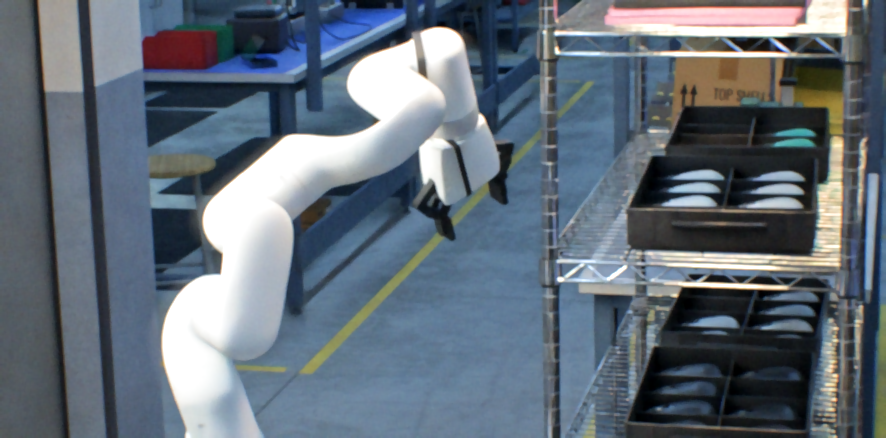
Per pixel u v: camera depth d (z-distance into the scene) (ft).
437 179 8.351
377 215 28.735
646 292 12.874
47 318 15.708
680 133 12.015
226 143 34.779
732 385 10.605
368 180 29.263
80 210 15.592
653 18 9.270
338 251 26.607
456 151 8.233
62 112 15.433
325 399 20.268
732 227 9.321
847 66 8.829
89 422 16.016
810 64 21.567
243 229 7.511
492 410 19.777
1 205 14.834
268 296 7.571
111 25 15.873
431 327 22.816
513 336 22.363
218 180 31.402
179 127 36.334
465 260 25.929
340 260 26.106
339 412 19.840
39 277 15.537
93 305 15.760
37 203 15.460
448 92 8.057
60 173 15.560
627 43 17.633
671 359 11.010
